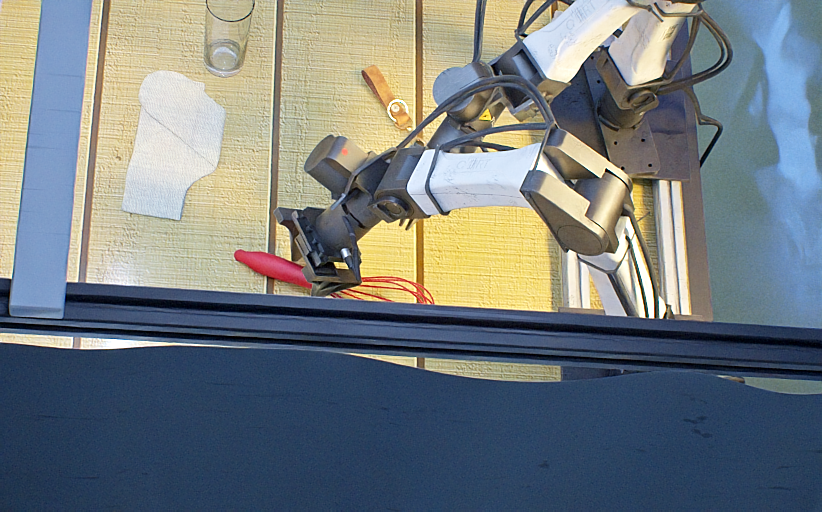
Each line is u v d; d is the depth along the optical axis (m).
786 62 3.706
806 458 1.428
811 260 3.504
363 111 2.538
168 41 2.545
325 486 1.502
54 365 1.255
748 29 3.730
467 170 2.108
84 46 1.319
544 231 2.493
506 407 1.307
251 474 1.486
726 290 3.448
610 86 2.432
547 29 2.251
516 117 2.295
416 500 1.490
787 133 3.629
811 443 1.396
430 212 2.174
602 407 1.333
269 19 2.585
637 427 1.388
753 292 3.455
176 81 2.511
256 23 2.579
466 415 1.322
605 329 1.296
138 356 1.251
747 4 3.759
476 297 2.433
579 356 1.292
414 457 1.406
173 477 1.489
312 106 2.530
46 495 1.503
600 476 1.491
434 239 2.464
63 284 1.234
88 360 1.247
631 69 2.374
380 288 2.419
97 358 1.245
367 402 1.328
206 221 2.427
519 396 1.289
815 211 3.556
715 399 1.321
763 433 1.359
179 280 2.383
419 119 2.546
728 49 2.346
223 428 1.388
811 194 3.572
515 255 2.470
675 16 2.263
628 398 1.326
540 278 2.460
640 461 1.452
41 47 1.314
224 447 1.426
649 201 2.538
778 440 1.377
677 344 1.297
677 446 1.409
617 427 1.384
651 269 2.119
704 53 3.688
